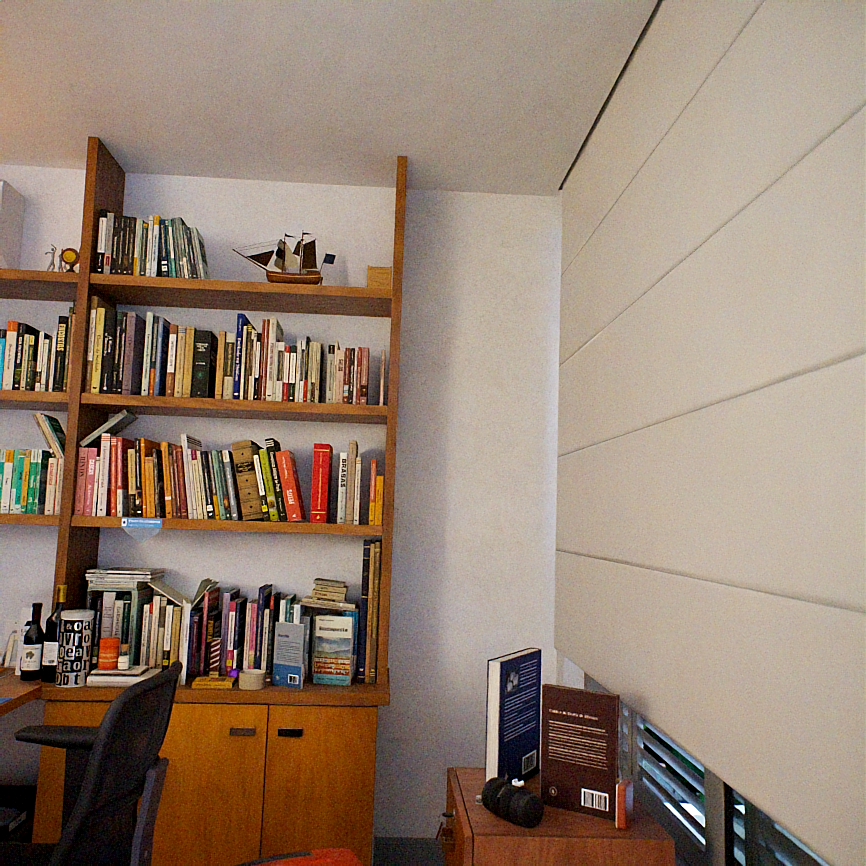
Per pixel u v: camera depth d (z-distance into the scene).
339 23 2.215
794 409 1.324
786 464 1.342
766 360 1.428
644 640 2.024
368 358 2.964
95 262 2.952
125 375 2.887
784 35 1.421
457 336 3.248
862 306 1.147
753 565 1.447
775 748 1.348
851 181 1.190
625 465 2.237
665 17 2.066
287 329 3.217
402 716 3.094
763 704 1.394
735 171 1.594
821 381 1.245
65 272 2.902
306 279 3.011
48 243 3.203
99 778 1.614
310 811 2.619
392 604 3.133
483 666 3.127
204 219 3.244
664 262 1.985
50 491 2.836
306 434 3.180
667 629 1.865
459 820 1.833
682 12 1.943
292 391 2.912
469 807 1.893
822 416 1.239
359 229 3.271
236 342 2.922
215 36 2.299
